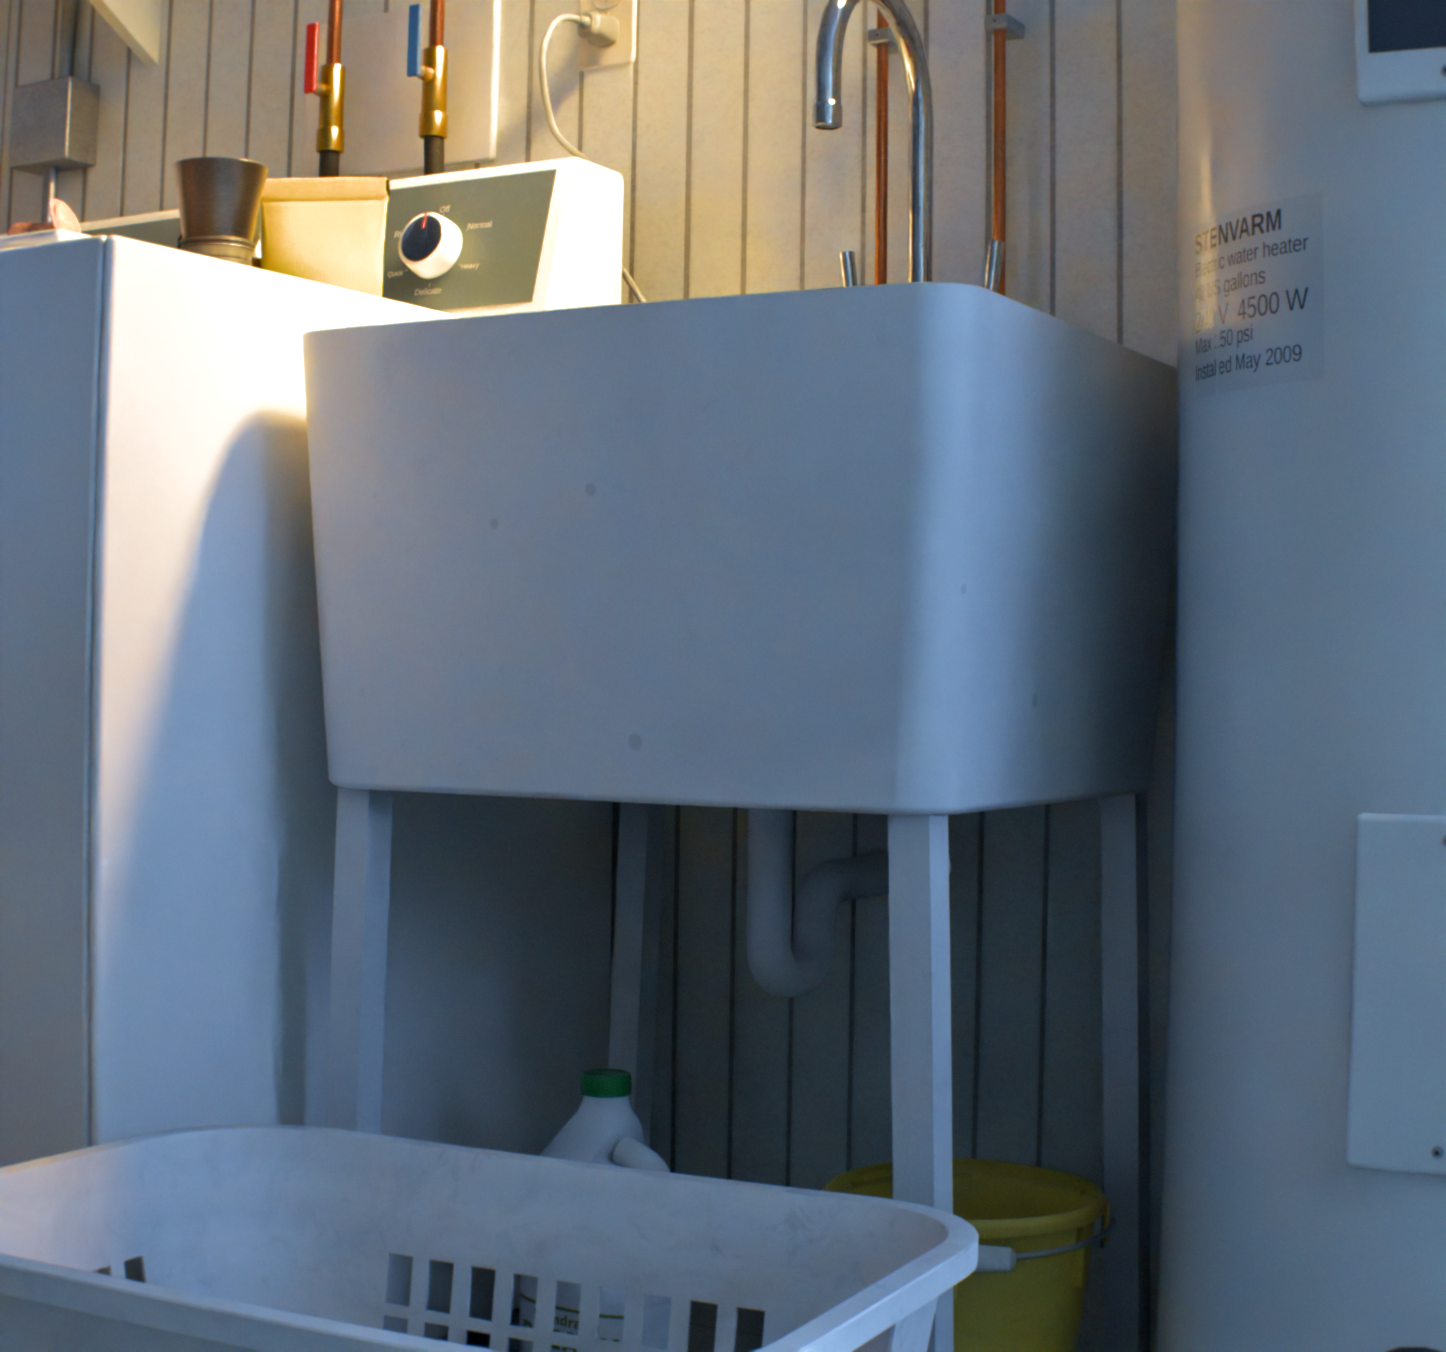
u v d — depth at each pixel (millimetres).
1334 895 1425
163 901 1664
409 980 1927
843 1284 1435
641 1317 1492
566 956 2140
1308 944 1439
